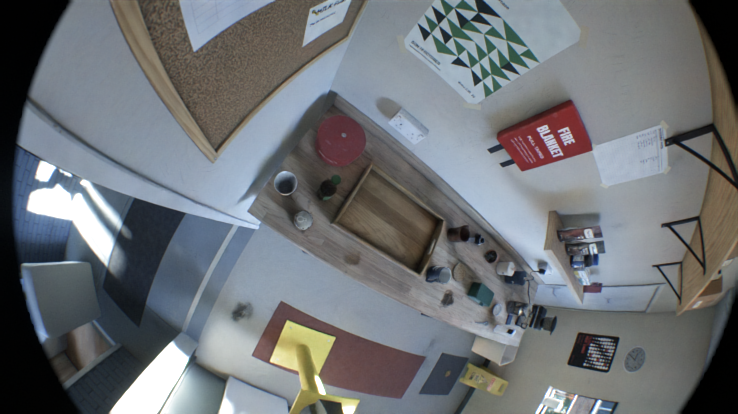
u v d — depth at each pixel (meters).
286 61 0.348
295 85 0.506
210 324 1.125
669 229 0.296
